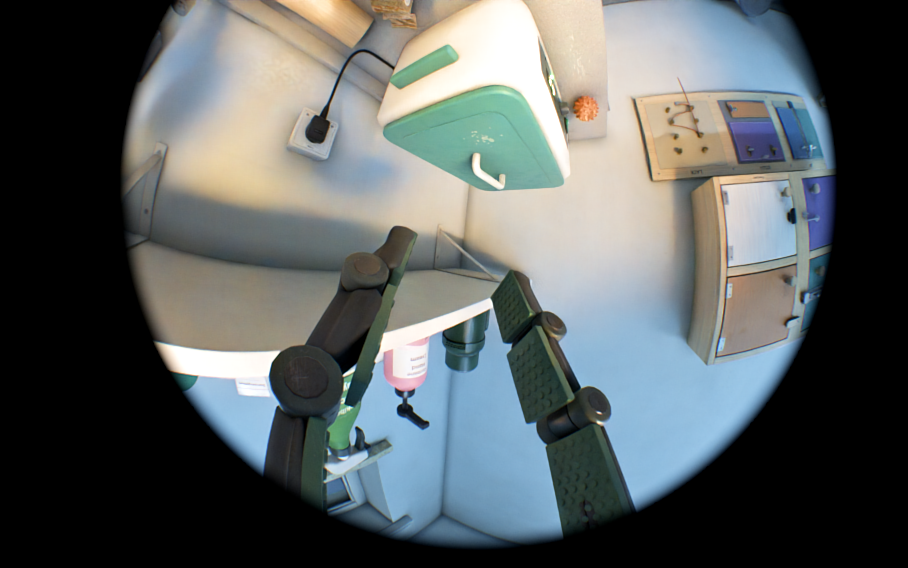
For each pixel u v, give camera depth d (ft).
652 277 1.440
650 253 1.510
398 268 0.230
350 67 1.249
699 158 1.368
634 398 1.101
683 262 1.315
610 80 2.107
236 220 0.693
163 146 0.287
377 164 1.587
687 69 1.580
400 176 1.794
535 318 0.280
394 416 1.291
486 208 2.541
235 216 0.689
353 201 1.386
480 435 1.631
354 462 0.374
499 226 2.387
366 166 1.497
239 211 0.713
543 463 1.149
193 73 0.380
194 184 0.479
